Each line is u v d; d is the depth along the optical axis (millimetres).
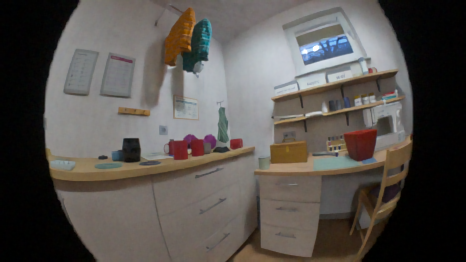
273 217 742
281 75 1376
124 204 317
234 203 810
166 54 983
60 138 323
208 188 657
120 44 760
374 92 697
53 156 204
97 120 610
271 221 746
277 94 1235
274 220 734
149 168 418
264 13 1399
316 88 979
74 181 179
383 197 293
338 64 930
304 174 633
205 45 974
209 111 1562
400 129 330
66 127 384
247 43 1701
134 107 864
